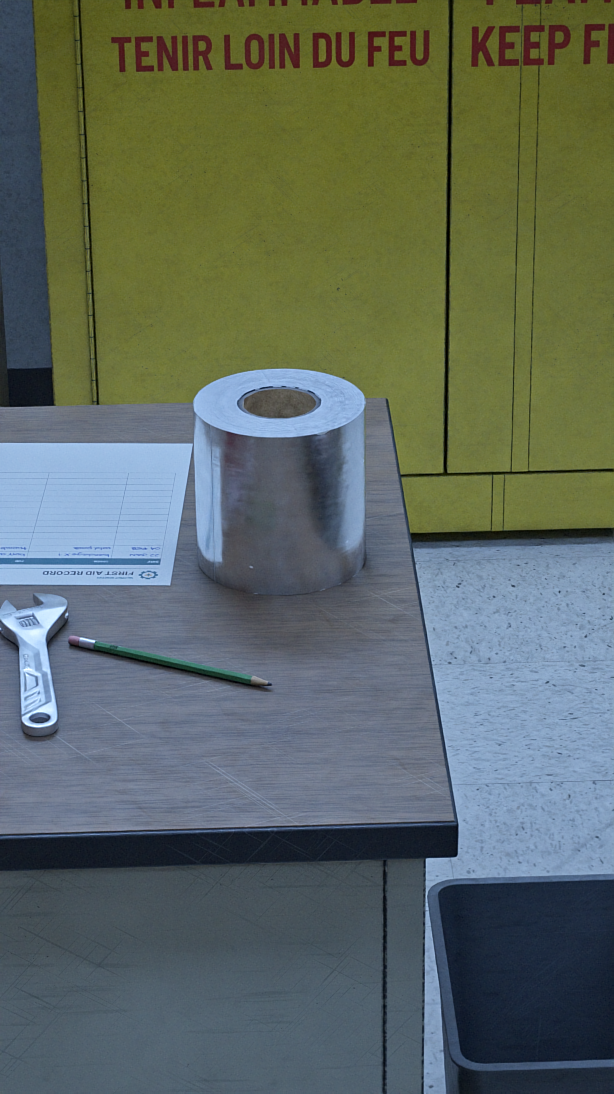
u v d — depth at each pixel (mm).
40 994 2048
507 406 3939
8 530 2384
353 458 2254
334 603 2259
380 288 3854
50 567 2320
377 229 3816
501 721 3588
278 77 3717
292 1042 2075
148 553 2342
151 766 2034
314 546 2259
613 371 3921
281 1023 2068
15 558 2336
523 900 2683
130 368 3892
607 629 3808
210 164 3766
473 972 2713
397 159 3773
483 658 3738
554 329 3890
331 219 3807
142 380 3900
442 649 3762
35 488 2458
